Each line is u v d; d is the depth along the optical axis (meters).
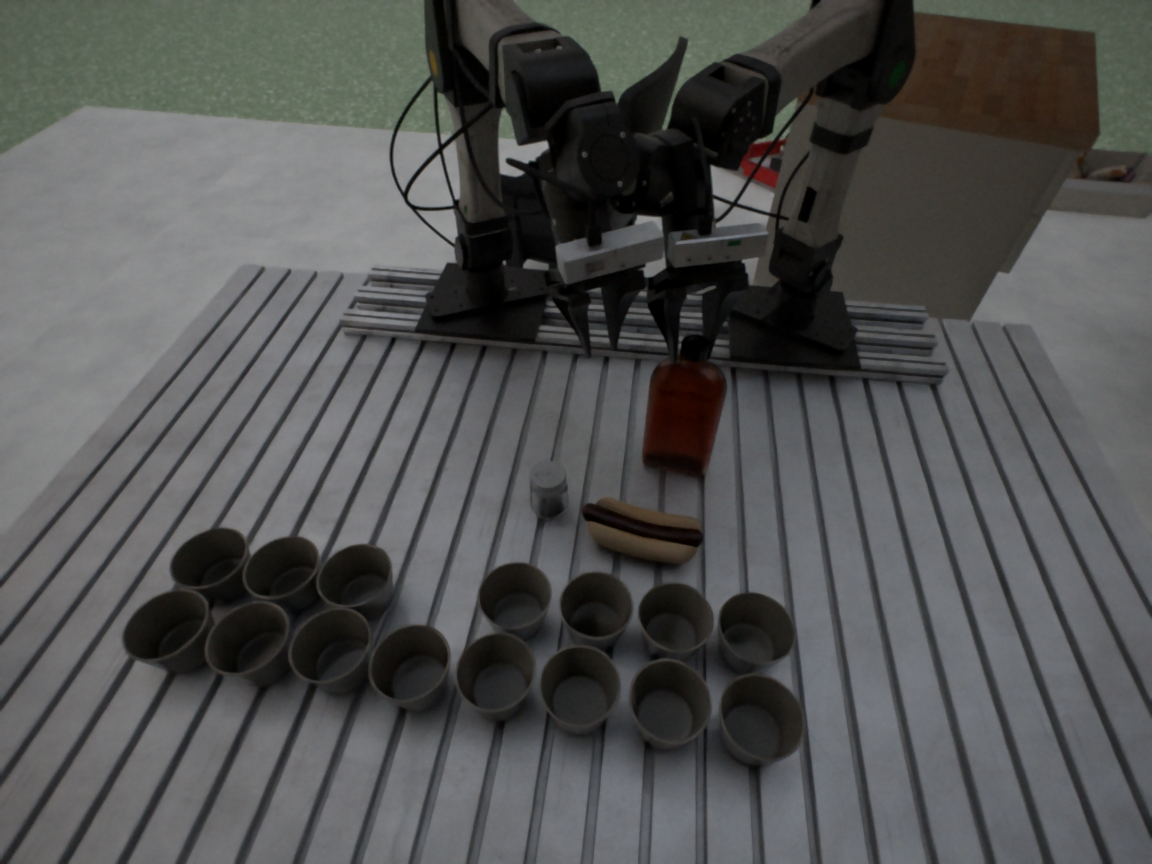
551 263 2.080
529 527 0.814
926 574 0.772
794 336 1.013
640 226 0.549
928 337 1.027
